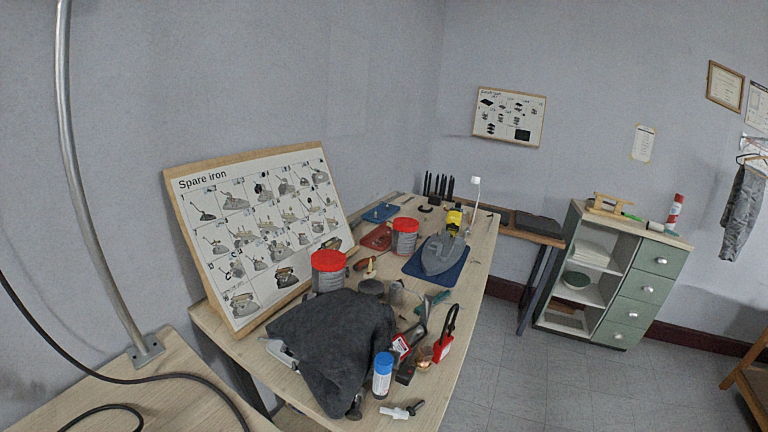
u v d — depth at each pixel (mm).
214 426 271
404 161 1399
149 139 345
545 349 1411
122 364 307
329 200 712
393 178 1323
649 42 860
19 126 138
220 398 315
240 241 474
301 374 370
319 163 698
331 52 688
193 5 317
